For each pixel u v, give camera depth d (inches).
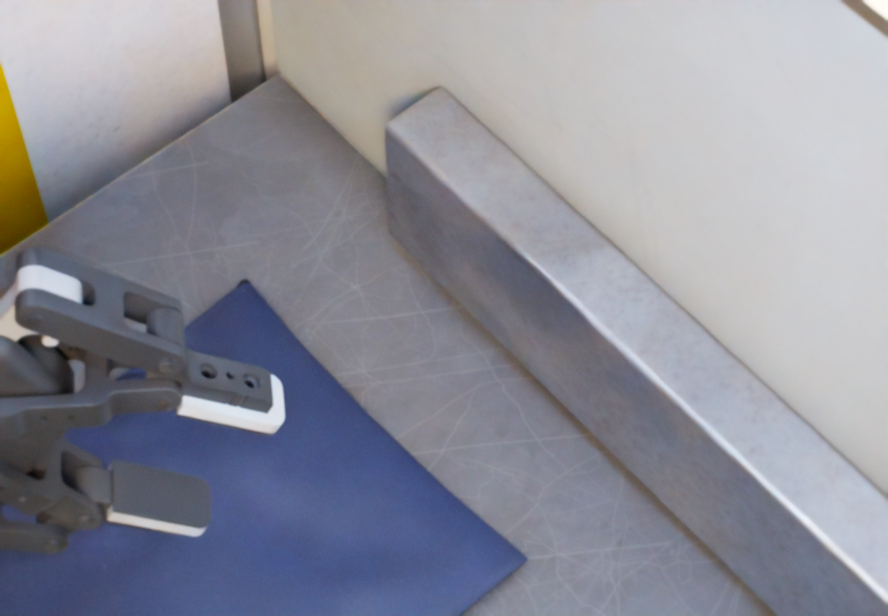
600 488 40.18
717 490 36.05
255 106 45.35
